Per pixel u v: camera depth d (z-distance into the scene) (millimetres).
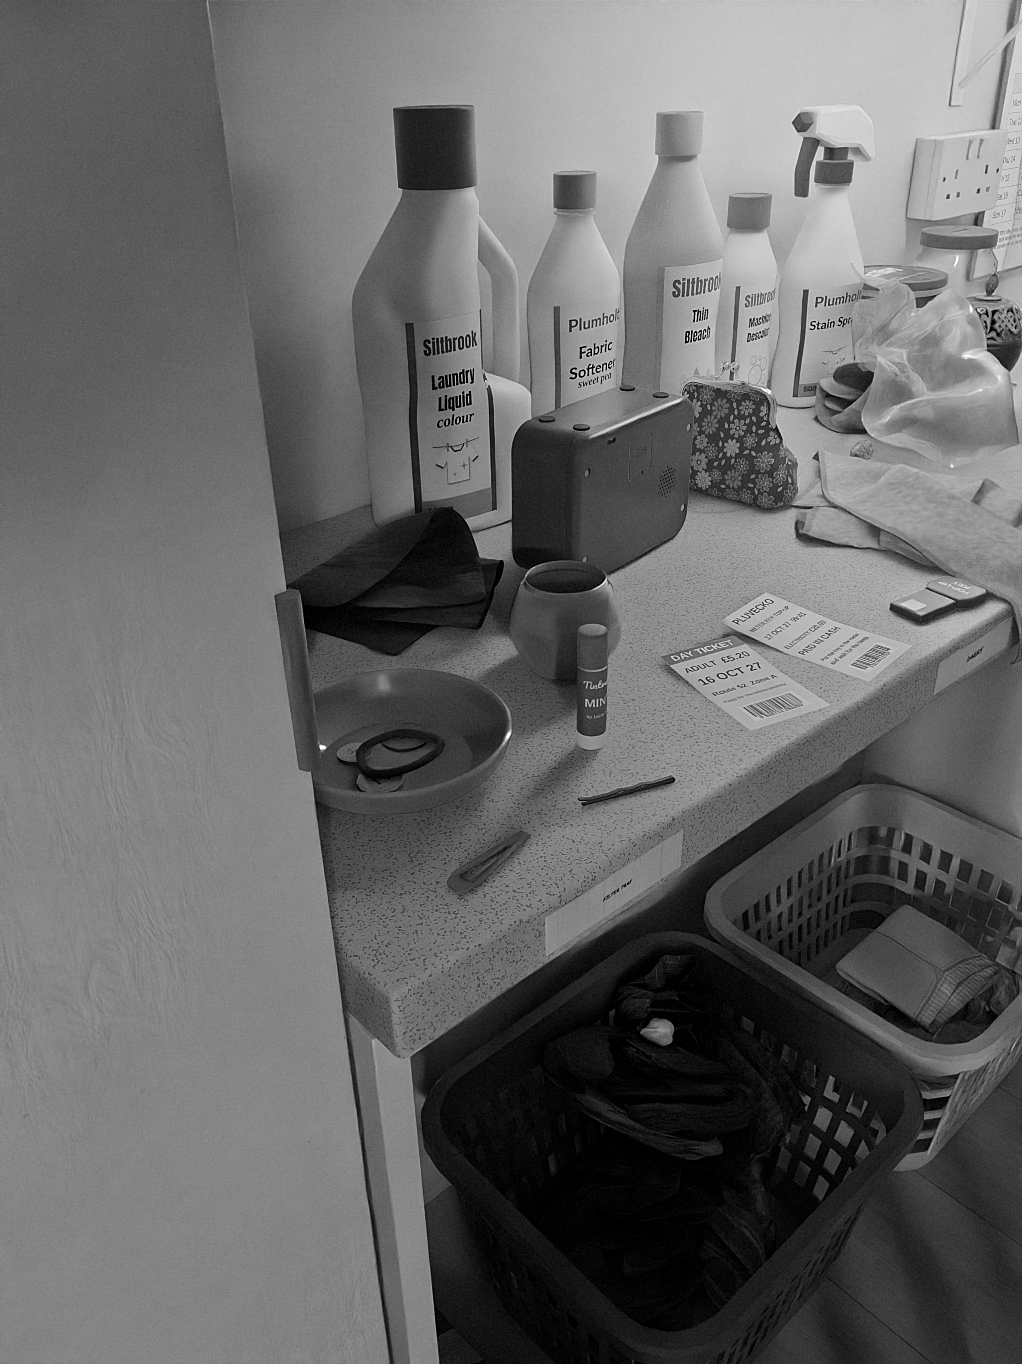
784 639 675
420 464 791
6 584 271
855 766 1710
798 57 1061
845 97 1129
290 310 796
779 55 1042
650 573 769
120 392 274
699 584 752
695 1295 1198
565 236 840
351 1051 484
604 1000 1291
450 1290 1236
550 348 863
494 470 825
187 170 266
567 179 824
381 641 685
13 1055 321
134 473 284
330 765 560
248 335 291
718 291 940
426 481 798
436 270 739
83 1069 340
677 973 1320
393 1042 445
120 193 257
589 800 535
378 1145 500
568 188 826
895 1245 1269
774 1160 1310
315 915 384
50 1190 348
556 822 524
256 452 305
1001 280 1335
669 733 590
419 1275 552
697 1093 1125
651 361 940
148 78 253
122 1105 356
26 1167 338
